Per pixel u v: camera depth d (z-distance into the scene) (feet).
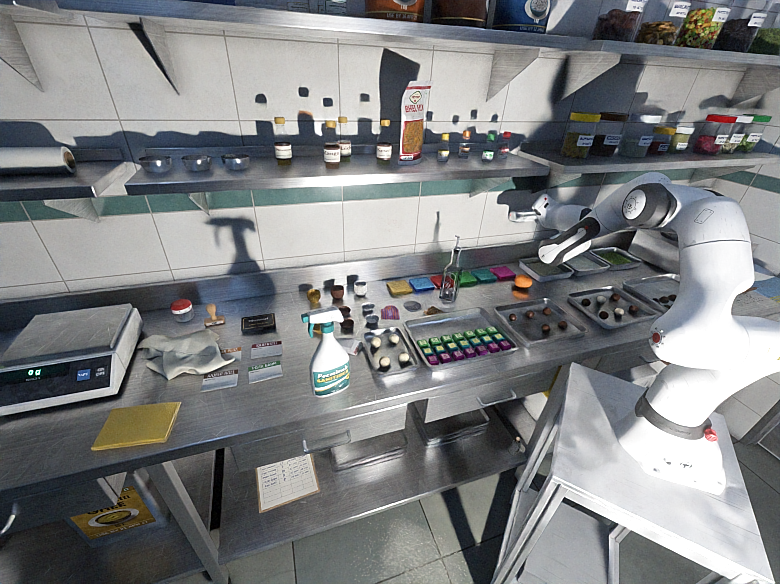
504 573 3.555
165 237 3.692
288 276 4.310
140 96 3.023
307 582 4.229
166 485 2.859
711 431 2.470
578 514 4.236
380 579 4.285
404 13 2.730
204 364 3.221
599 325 4.135
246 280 4.164
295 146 3.579
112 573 3.644
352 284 4.667
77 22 2.676
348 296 4.421
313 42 3.203
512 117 4.203
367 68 3.450
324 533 4.678
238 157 3.200
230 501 4.286
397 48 3.440
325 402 3.024
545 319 4.168
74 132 3.012
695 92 4.858
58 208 2.779
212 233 3.822
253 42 3.069
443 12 2.886
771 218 5.368
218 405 2.949
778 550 4.743
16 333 3.584
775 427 5.854
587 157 4.255
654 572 4.469
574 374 3.496
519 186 4.767
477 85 3.872
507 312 4.256
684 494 2.528
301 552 4.485
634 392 3.330
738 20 3.905
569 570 3.752
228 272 4.115
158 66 2.956
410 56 3.513
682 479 2.591
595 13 3.860
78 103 2.922
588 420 3.036
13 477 2.383
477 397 3.530
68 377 2.879
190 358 3.288
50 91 2.831
